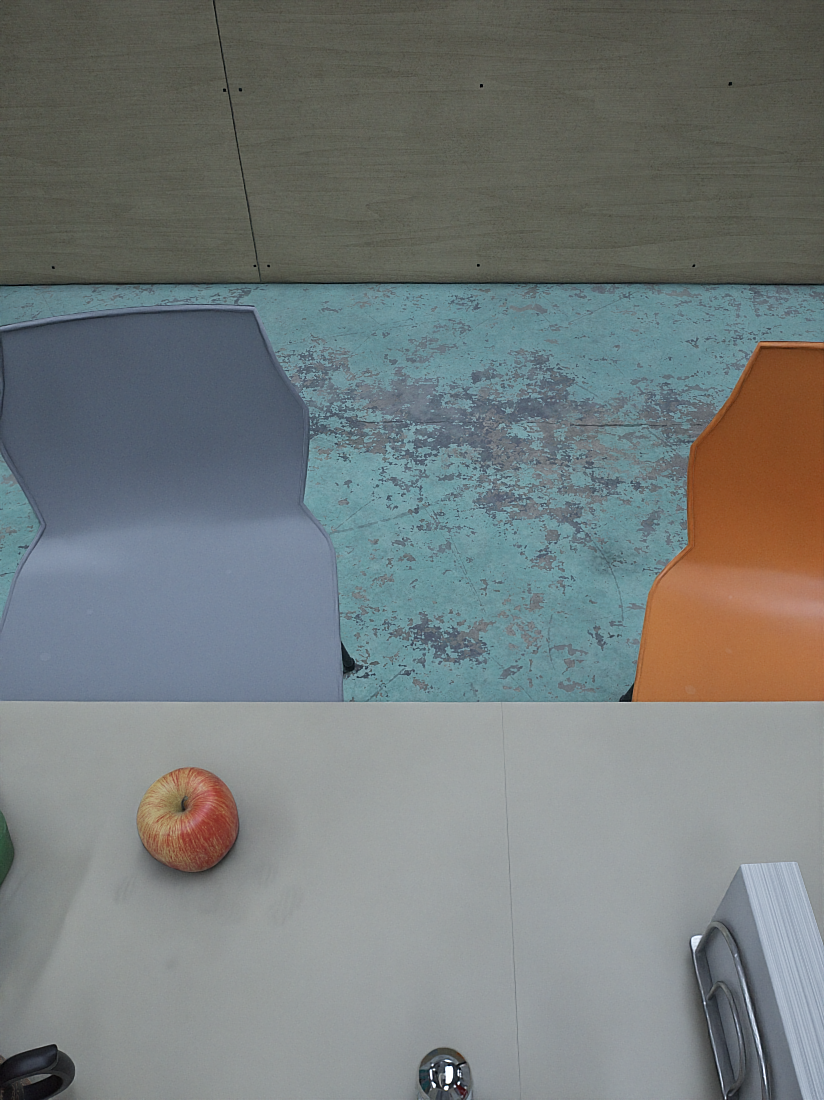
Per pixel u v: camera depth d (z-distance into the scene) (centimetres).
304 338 251.4
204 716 82.9
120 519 135.3
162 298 268.0
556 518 201.6
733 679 117.6
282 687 118.1
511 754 79.1
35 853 74.5
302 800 76.9
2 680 119.4
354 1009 65.6
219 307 116.8
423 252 260.5
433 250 259.9
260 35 220.9
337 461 216.9
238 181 248.3
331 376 239.4
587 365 238.6
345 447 220.2
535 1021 64.6
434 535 199.5
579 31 216.1
